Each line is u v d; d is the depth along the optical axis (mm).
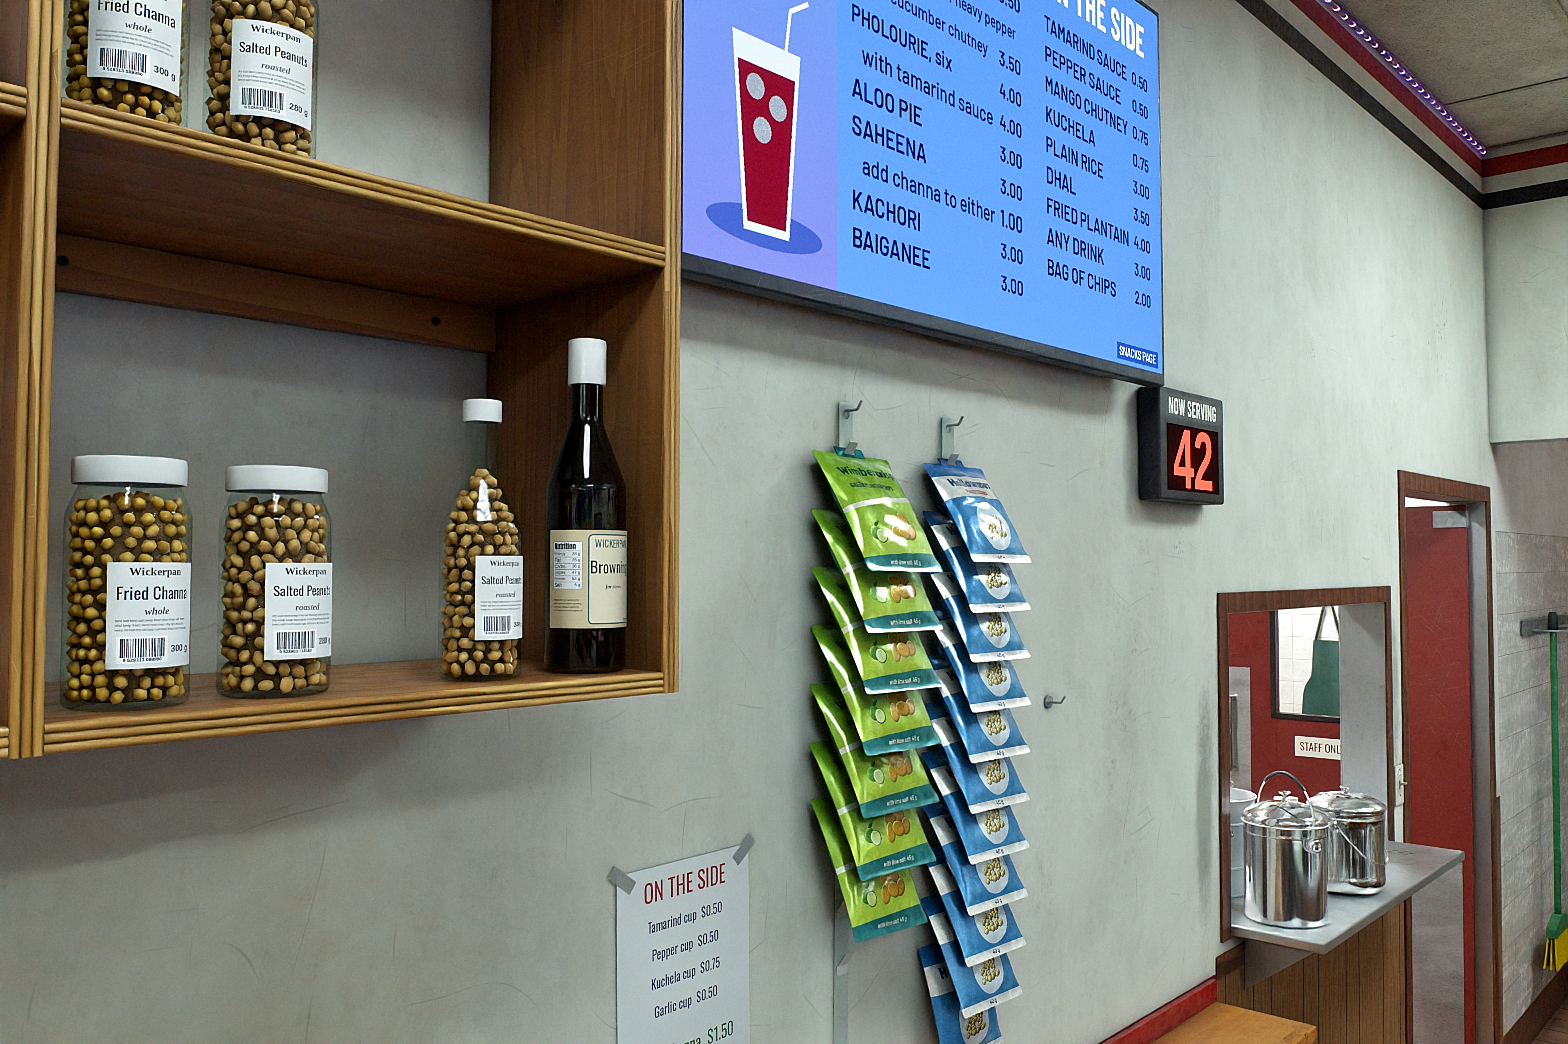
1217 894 2585
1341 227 3276
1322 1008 3025
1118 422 2312
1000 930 1806
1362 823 2837
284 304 1107
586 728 1370
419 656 1220
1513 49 3569
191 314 1065
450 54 1264
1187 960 2472
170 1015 1035
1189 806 2495
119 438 1019
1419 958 4371
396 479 1206
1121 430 2320
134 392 1028
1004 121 1905
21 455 715
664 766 1454
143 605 782
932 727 1675
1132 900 2305
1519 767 4616
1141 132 2251
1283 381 2935
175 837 1043
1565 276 4244
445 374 1250
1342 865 2845
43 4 729
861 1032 1709
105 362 1012
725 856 1521
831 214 1591
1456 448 4065
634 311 1123
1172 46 2534
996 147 1886
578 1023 1351
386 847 1187
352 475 1172
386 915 1185
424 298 1213
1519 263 4343
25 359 717
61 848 978
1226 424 2680
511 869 1292
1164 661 2427
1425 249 3862
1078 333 2057
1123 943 2275
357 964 1162
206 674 1047
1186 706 2496
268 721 821
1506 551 4544
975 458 1954
